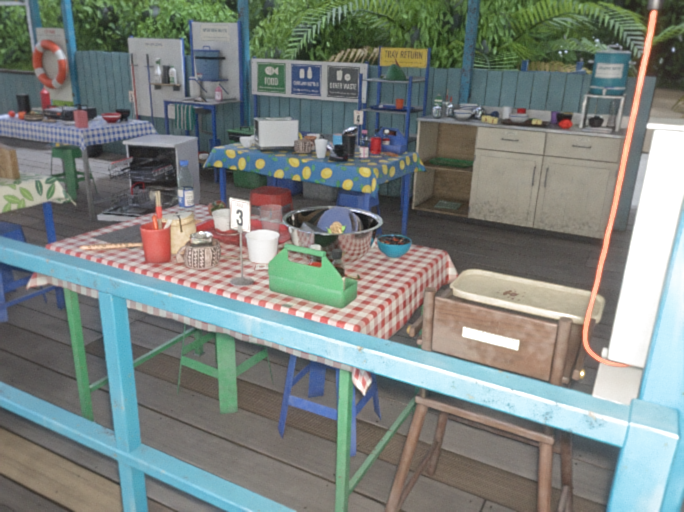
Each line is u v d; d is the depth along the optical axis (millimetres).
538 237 4777
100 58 7272
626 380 976
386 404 2485
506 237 4745
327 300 1624
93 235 2155
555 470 2130
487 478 2078
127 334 1265
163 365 2731
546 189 4645
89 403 2270
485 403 859
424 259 2017
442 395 1531
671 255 772
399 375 916
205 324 1758
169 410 2400
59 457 2115
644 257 837
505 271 4021
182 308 1107
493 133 4717
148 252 1888
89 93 7536
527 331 1317
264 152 3886
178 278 1791
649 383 804
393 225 4976
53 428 1449
